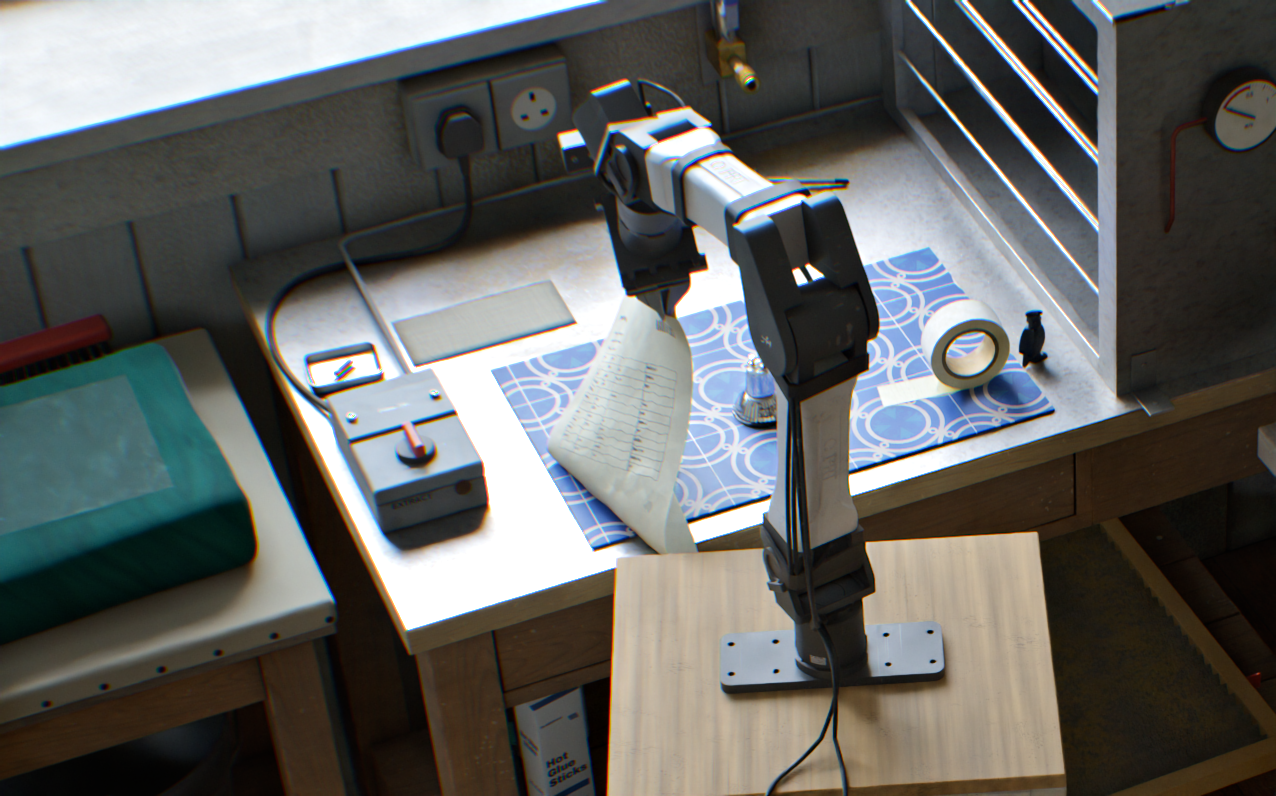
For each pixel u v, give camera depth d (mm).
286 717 3219
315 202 3469
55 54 3378
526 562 3073
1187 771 3723
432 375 3208
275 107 3351
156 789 3643
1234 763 3731
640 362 3062
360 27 3408
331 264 3433
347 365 3297
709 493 3140
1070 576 4005
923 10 3558
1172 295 3201
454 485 3108
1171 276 3186
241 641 3108
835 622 2840
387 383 3199
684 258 2924
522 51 3460
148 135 3308
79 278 3402
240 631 3101
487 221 3501
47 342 3333
